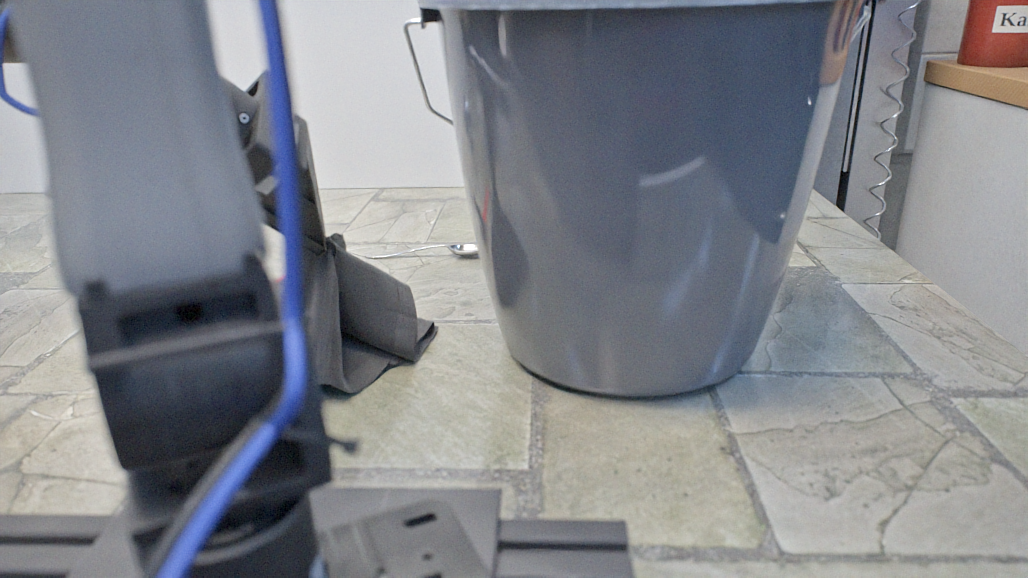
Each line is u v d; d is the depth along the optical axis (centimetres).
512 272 51.1
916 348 59.4
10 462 48.1
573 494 43.6
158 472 26.4
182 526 20.9
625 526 35.1
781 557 38.5
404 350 57.9
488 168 48.3
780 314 66.0
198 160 22.2
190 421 23.6
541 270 48.9
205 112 22.2
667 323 48.3
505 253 50.8
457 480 45.2
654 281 46.5
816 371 56.4
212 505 21.3
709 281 47.1
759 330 53.8
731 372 53.9
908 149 120.0
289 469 26.3
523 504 42.9
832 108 47.7
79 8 20.1
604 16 39.0
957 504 41.9
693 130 41.6
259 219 23.7
